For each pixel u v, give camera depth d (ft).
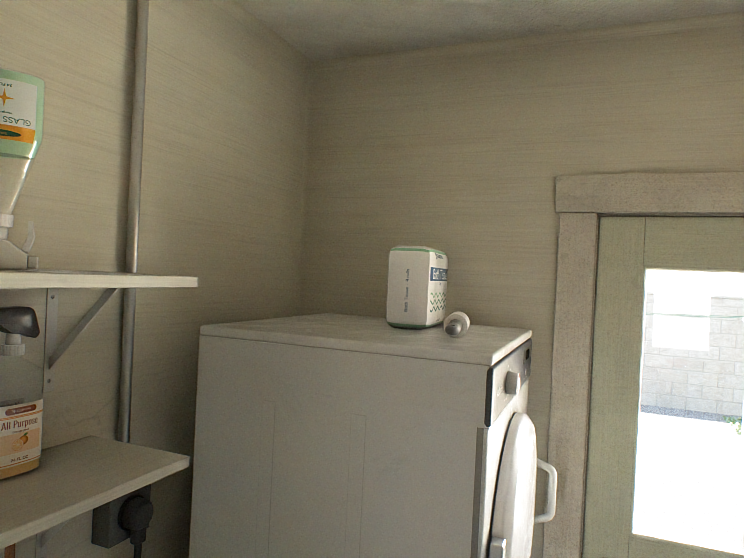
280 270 5.728
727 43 4.569
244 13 4.898
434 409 3.268
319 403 3.557
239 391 3.791
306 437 3.590
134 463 3.173
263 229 5.405
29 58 3.148
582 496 4.950
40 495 2.682
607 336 4.894
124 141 3.796
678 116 4.698
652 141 4.771
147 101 3.969
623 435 4.836
